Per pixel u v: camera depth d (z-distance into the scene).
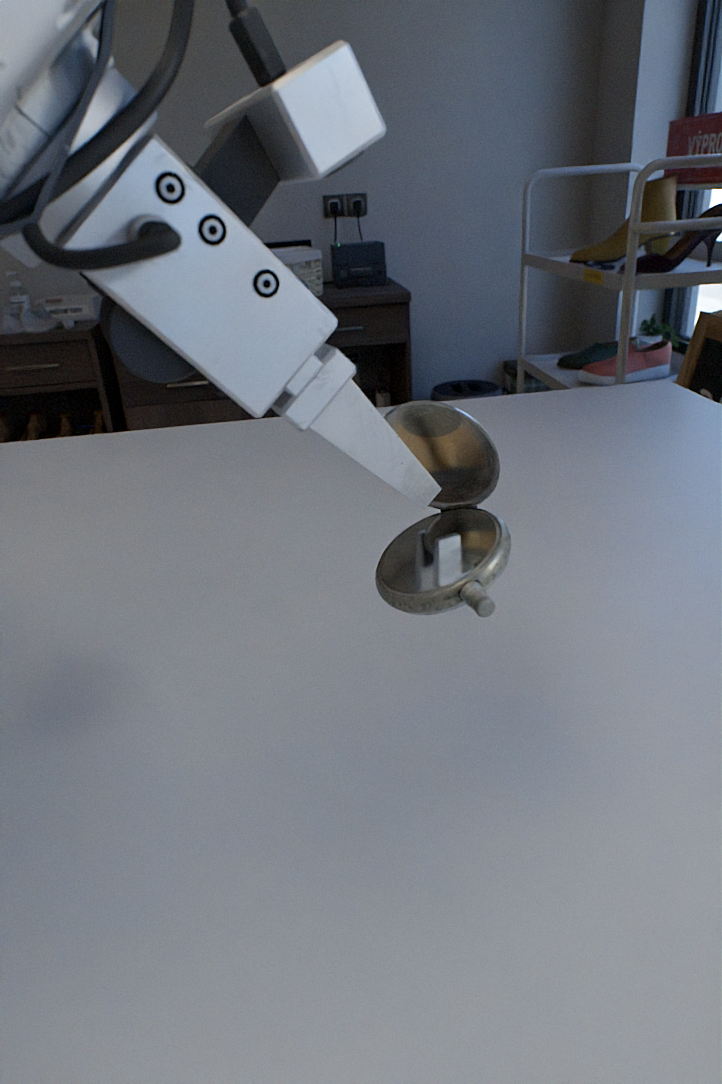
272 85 0.188
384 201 2.694
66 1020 0.248
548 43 2.539
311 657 0.431
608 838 0.301
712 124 1.869
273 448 0.792
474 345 2.956
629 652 0.416
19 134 0.181
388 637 0.445
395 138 2.611
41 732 0.385
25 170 0.188
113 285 0.201
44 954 0.270
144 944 0.271
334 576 0.520
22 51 0.134
